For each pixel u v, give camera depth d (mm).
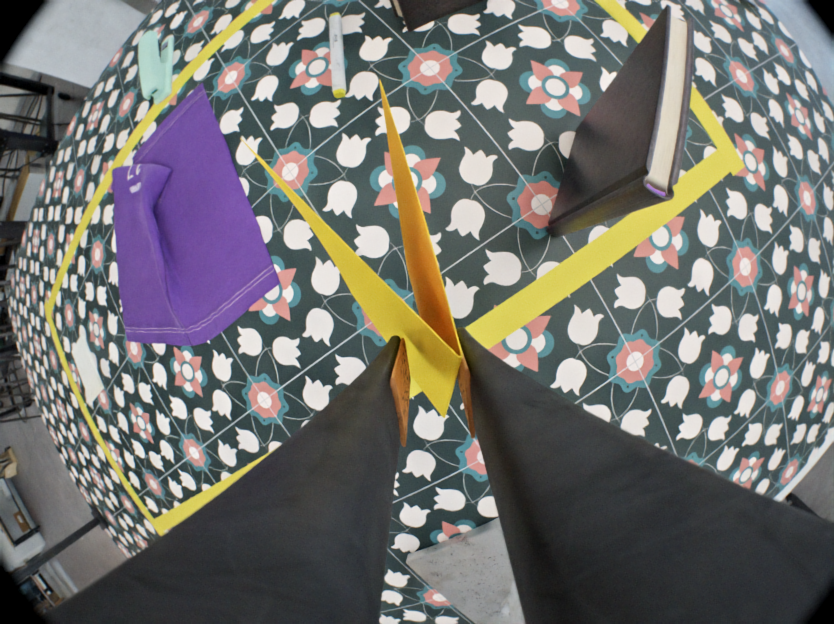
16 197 896
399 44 299
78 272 409
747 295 281
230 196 344
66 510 1870
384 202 325
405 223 157
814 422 274
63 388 465
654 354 307
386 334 188
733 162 263
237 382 375
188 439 404
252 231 345
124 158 365
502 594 351
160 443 417
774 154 248
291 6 305
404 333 111
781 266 267
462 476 351
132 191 361
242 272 353
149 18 331
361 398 60
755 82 235
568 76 282
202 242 356
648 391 312
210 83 332
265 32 314
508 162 304
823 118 210
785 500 929
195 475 413
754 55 225
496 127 301
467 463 348
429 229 323
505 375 63
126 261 381
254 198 342
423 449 353
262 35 315
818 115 212
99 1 365
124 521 491
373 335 343
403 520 369
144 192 330
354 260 90
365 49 304
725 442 304
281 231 343
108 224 383
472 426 75
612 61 271
